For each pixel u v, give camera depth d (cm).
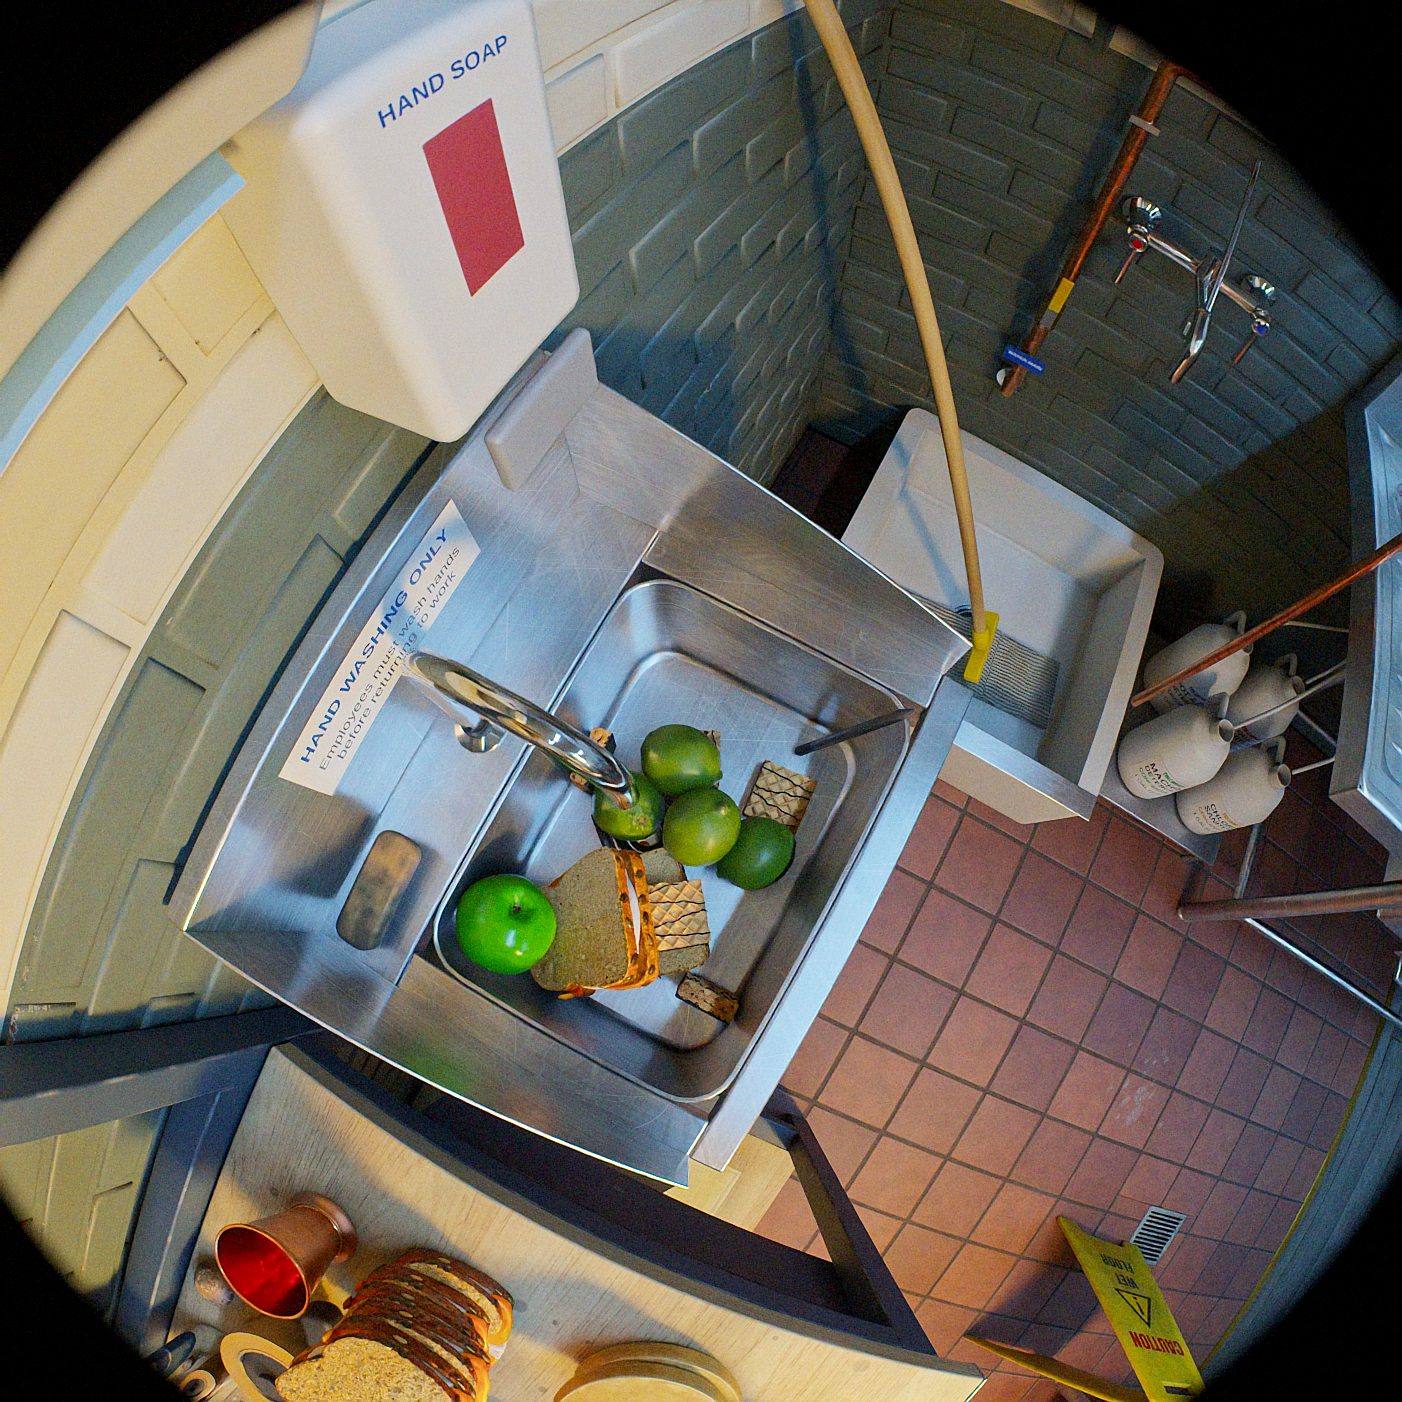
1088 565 141.1
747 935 66.7
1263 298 62.8
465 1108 69.8
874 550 148.9
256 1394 34.9
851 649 59.0
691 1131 50.8
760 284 80.3
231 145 13.6
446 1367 30.3
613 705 71.0
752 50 42.9
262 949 41.9
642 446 49.8
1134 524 128.2
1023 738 140.2
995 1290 118.0
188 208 11.8
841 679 60.4
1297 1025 128.4
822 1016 133.8
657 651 72.2
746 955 66.3
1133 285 80.5
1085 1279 116.9
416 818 56.1
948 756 127.3
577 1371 40.5
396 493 42.4
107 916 31.7
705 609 61.7
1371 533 59.2
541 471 53.2
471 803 56.4
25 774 22.6
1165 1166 122.7
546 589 60.3
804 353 121.3
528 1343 42.6
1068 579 148.0
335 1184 45.6
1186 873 138.3
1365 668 55.9
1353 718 56.0
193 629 31.0
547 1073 51.8
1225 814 114.4
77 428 18.6
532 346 30.6
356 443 36.0
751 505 50.2
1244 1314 107.9
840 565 51.5
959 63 61.0
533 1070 51.8
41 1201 27.2
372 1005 45.8
